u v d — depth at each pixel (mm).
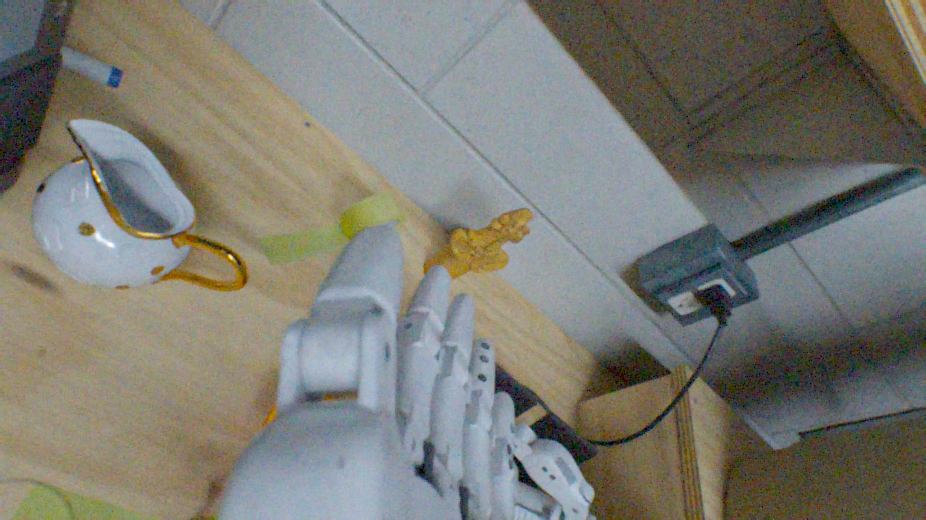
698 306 620
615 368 832
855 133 382
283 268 484
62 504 307
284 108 573
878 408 776
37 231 317
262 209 496
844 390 763
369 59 541
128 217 393
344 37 529
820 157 393
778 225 587
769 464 544
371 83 560
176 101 480
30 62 259
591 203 615
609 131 546
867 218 559
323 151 587
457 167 616
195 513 352
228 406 397
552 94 529
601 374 807
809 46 453
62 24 257
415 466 124
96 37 451
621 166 572
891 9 228
